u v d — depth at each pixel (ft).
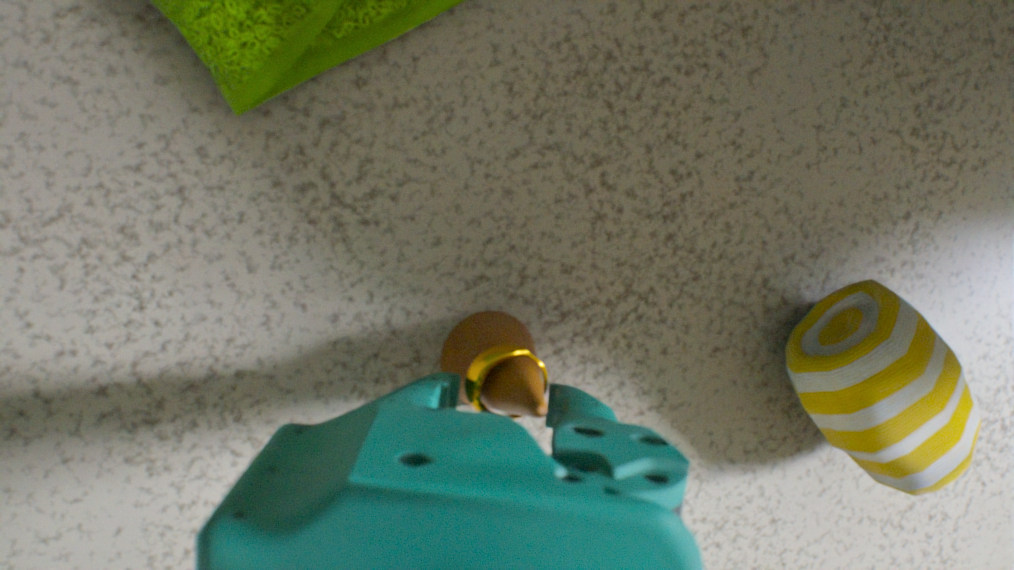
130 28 0.568
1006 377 0.854
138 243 0.590
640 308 0.717
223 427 0.628
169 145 0.587
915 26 0.756
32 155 0.563
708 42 0.698
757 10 0.707
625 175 0.694
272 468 0.352
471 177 0.655
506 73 0.651
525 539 0.297
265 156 0.607
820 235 0.761
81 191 0.575
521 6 0.646
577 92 0.670
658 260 0.715
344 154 0.623
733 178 0.725
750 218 0.736
